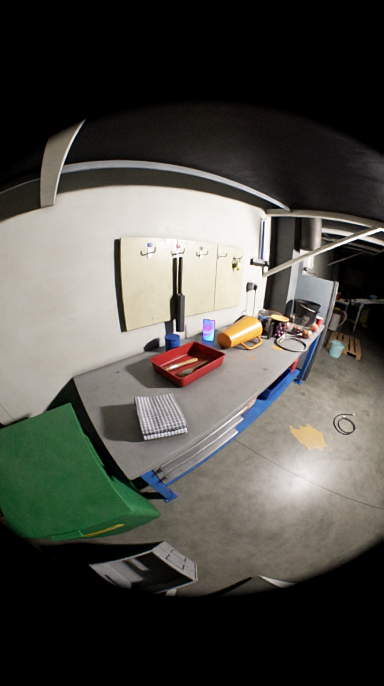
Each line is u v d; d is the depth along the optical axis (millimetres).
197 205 782
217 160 332
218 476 1034
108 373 805
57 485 234
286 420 1551
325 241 2986
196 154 280
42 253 422
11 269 346
